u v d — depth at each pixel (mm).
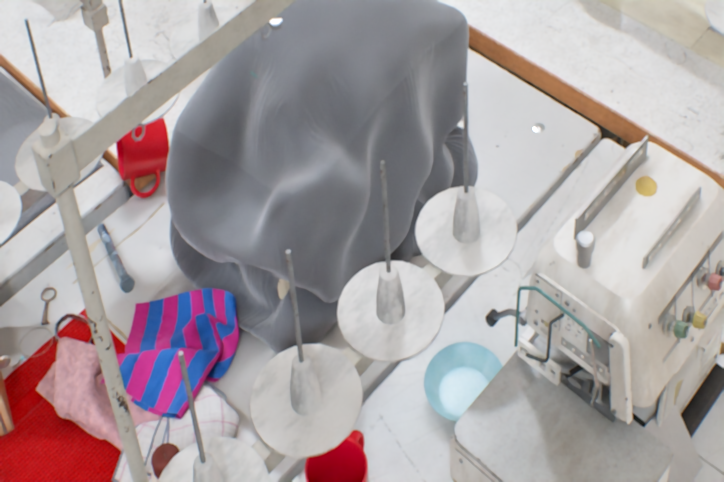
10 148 1917
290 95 1512
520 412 1353
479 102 1918
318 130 1528
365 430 1488
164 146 1815
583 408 1350
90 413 1490
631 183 1331
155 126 1817
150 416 1524
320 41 1547
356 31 1569
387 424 1492
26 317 1678
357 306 1349
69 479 1481
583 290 1247
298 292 1563
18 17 2193
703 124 1841
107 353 972
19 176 1560
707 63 1942
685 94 1893
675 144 1815
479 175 1801
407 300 1349
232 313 1592
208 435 1479
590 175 1767
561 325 1289
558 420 1341
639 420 1376
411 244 1672
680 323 1232
